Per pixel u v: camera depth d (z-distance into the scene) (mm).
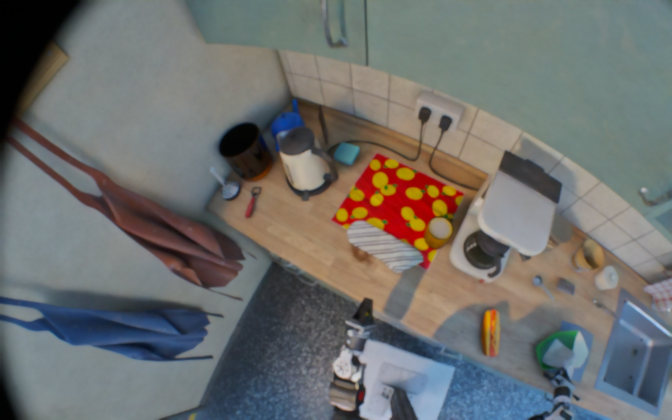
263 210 934
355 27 329
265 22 361
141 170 573
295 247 899
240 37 414
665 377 775
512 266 902
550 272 900
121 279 638
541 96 300
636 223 690
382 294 866
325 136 968
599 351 820
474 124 782
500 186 630
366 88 849
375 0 269
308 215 931
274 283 1775
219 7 333
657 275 796
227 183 897
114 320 562
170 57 453
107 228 526
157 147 591
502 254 727
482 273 847
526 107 332
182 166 727
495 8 216
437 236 828
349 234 912
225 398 1542
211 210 931
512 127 710
